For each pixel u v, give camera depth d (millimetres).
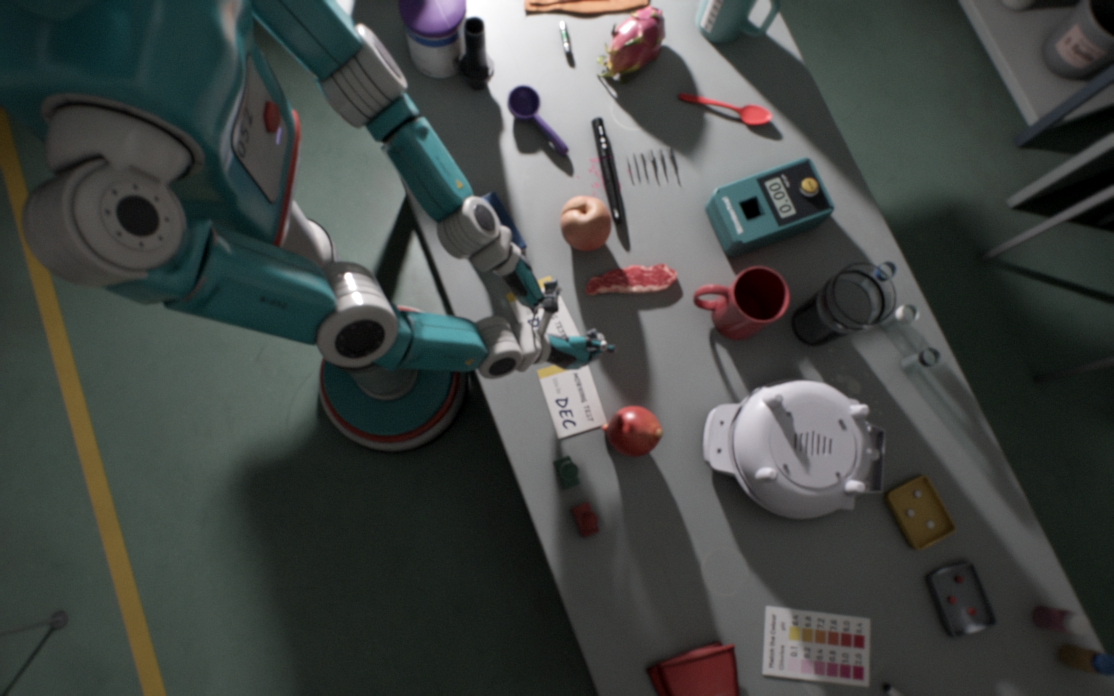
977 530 950
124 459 1751
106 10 439
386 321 633
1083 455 1903
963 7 2092
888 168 2045
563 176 1020
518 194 1010
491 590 1740
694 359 976
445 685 1689
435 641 1708
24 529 1704
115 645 1663
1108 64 2045
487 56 1009
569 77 1053
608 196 1000
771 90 1069
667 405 960
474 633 1717
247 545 1727
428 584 1734
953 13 2168
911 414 978
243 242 554
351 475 1776
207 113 492
